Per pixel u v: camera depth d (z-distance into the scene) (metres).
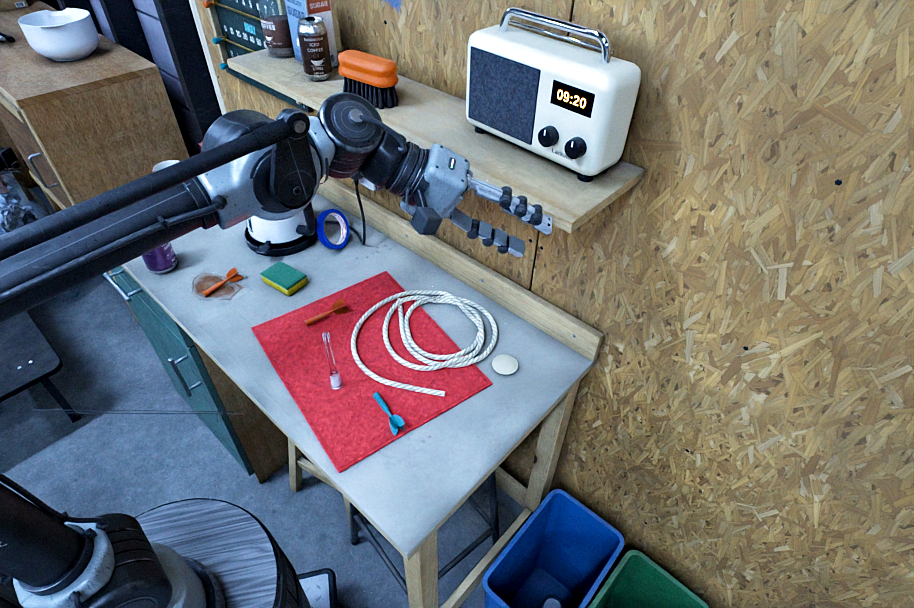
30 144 1.882
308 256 1.298
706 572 1.181
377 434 0.926
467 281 1.221
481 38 0.766
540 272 1.068
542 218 0.662
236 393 1.505
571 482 1.381
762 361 0.824
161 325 1.422
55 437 1.909
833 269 0.687
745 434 0.917
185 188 0.486
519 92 0.752
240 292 1.197
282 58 1.116
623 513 1.289
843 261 0.674
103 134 1.875
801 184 0.663
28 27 1.792
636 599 1.321
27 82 1.760
